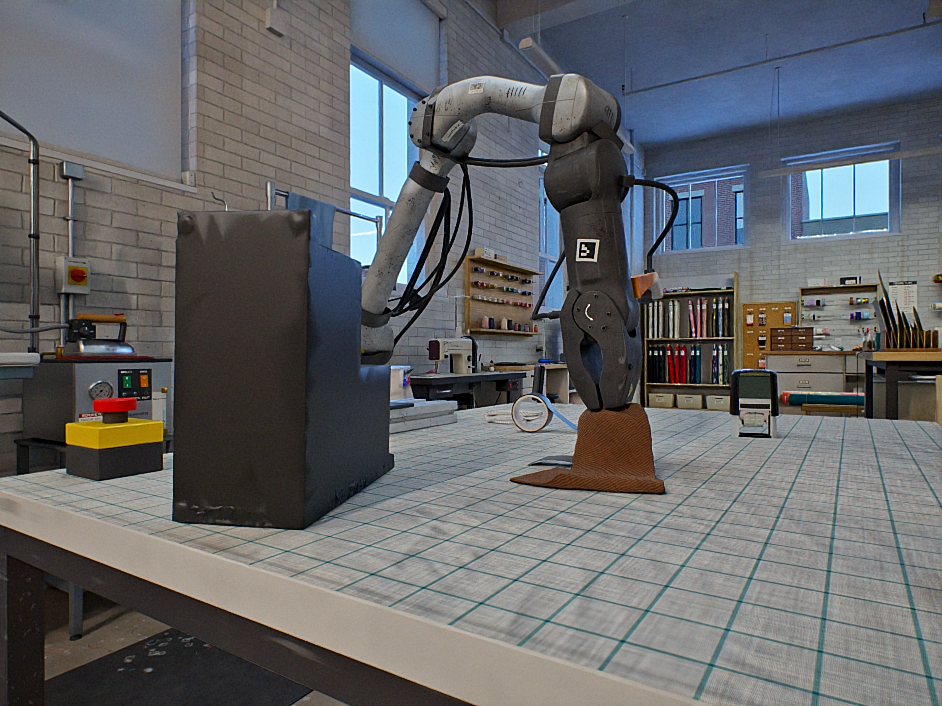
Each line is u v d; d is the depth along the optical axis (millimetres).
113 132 2513
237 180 2984
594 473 585
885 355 2389
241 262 433
